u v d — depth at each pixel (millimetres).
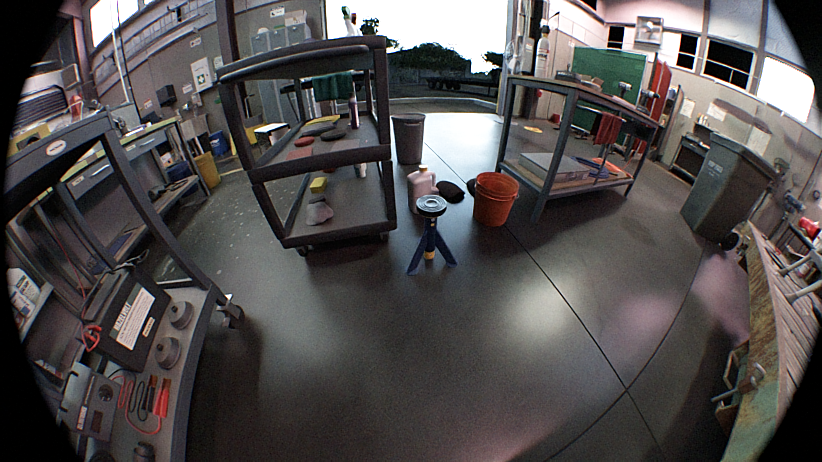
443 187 1351
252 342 551
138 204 233
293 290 762
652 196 1491
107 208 508
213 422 277
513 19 2844
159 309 328
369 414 427
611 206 1288
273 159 730
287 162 587
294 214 963
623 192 1506
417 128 1567
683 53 1405
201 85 1973
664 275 700
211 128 2582
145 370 183
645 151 1132
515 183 1049
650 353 423
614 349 493
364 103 5364
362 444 353
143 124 745
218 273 780
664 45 1776
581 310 658
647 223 1102
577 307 672
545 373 494
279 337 590
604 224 1103
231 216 1186
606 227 1077
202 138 2593
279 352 545
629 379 383
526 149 2262
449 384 506
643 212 1228
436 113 4062
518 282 804
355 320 680
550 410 393
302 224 900
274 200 1343
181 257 370
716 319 357
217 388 375
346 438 361
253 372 464
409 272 854
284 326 628
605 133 766
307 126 1022
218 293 504
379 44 457
